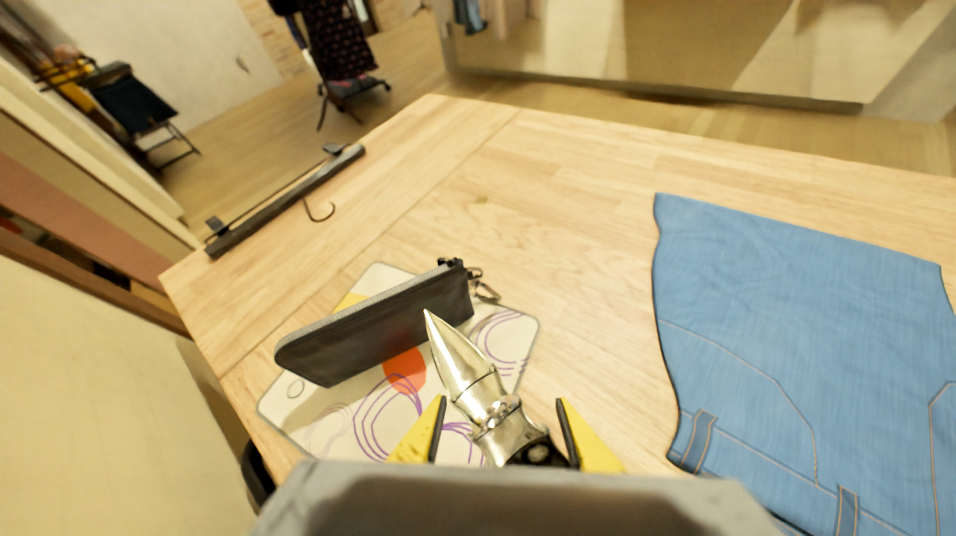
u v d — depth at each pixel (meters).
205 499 0.333
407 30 4.822
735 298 0.305
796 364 0.260
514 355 0.312
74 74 2.487
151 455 0.328
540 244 0.402
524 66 2.682
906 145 1.522
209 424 0.452
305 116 3.243
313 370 0.282
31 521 0.208
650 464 0.239
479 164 0.545
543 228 0.419
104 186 1.286
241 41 3.683
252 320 0.408
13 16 1.843
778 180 0.399
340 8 2.518
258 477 0.350
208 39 3.456
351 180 0.590
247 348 0.380
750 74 1.832
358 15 4.733
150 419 0.371
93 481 0.260
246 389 0.344
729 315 0.296
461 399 0.124
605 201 0.431
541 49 2.491
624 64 2.202
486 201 0.475
